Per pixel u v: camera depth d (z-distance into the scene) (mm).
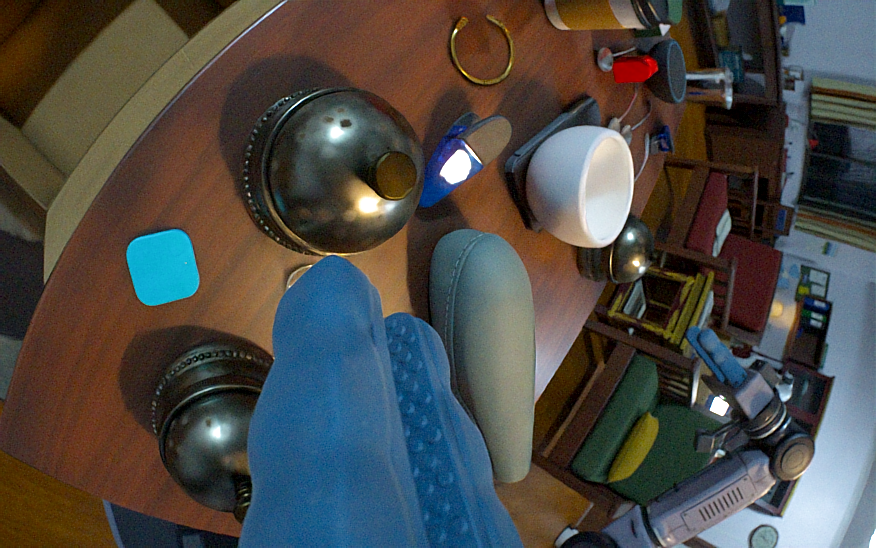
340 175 136
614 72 369
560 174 249
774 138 2012
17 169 236
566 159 247
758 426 295
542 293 376
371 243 165
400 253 250
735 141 2292
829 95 1585
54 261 199
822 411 2058
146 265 143
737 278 1752
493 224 302
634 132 435
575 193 244
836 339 2457
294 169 133
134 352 149
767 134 2071
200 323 173
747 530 2112
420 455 56
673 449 1488
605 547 353
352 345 51
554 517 2506
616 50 366
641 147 459
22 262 348
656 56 383
